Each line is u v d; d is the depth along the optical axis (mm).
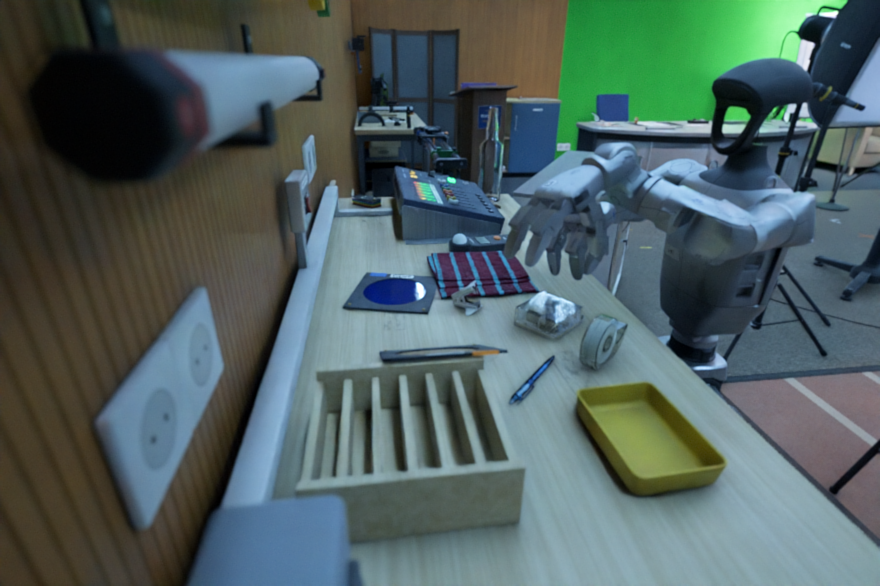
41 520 215
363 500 436
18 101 215
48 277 227
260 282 628
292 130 948
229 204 513
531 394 663
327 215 1125
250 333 568
